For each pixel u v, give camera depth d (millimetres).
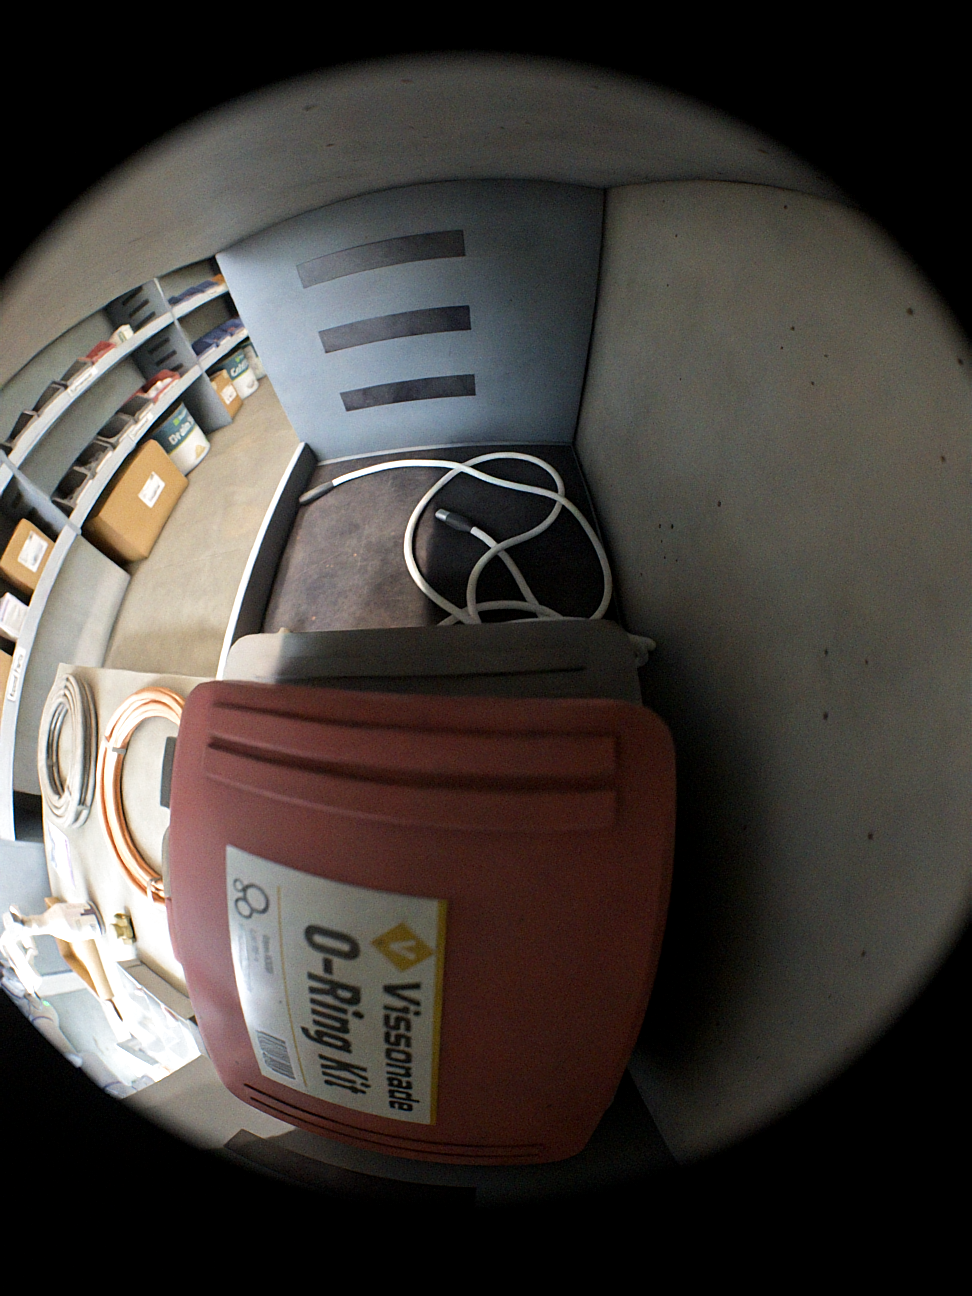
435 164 57
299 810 88
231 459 1086
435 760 91
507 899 75
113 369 593
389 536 336
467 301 219
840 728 64
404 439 387
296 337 234
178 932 64
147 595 834
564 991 59
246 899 74
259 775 91
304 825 86
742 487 116
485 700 110
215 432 1252
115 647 764
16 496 286
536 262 175
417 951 68
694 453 149
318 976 63
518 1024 54
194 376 890
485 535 315
